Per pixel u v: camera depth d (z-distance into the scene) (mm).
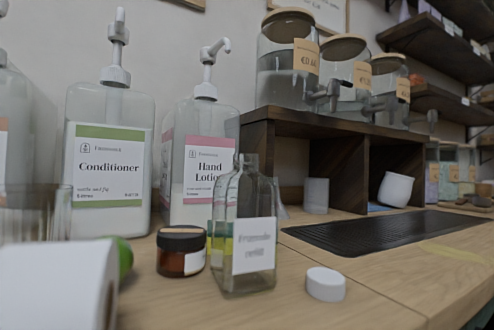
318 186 758
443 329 206
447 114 1194
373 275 268
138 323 173
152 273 254
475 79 1393
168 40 601
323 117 534
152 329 168
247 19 714
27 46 465
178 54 613
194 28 634
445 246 377
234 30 693
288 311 196
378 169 902
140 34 569
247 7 715
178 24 614
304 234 430
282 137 772
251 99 718
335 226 494
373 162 922
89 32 518
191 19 631
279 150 766
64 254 115
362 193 619
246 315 189
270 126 475
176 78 610
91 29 520
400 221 563
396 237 425
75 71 505
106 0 534
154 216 520
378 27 1040
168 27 601
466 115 1197
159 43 590
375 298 219
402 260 315
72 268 108
